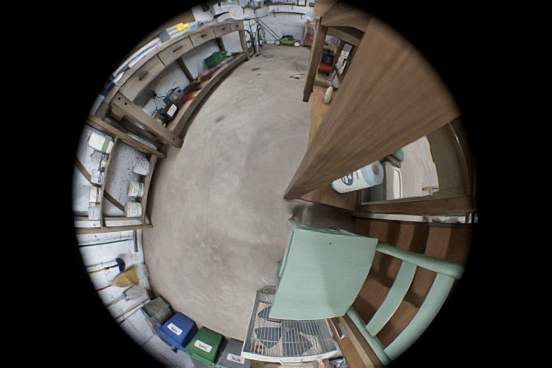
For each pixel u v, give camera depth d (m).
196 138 0.829
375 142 0.056
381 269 0.300
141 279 0.482
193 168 0.790
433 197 0.136
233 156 0.792
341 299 0.250
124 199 0.460
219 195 0.758
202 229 0.728
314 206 0.740
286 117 0.833
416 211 0.157
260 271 0.687
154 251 0.690
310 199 0.528
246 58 0.995
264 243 0.714
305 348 0.193
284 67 0.987
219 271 0.685
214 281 0.671
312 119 0.587
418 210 0.150
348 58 0.463
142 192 0.611
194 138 0.830
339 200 0.525
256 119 0.834
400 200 0.330
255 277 0.681
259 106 0.856
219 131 0.828
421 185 0.740
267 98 0.872
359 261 0.270
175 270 0.672
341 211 0.732
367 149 0.068
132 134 0.398
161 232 0.721
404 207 0.211
